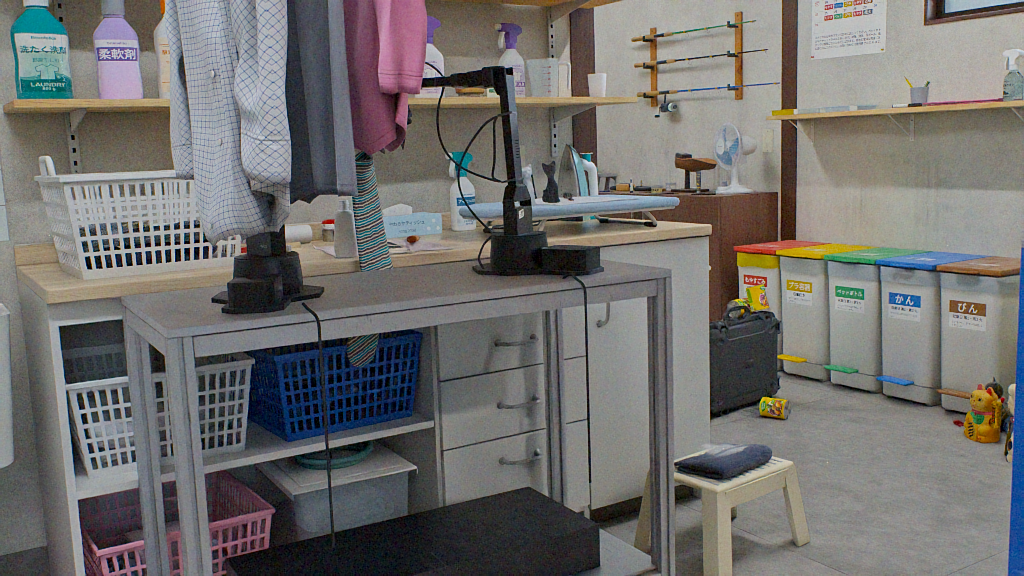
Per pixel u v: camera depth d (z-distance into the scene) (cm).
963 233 414.9
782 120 491.3
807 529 265.6
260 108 122.9
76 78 244.6
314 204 281.5
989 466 321.0
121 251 210.4
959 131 411.4
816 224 480.9
